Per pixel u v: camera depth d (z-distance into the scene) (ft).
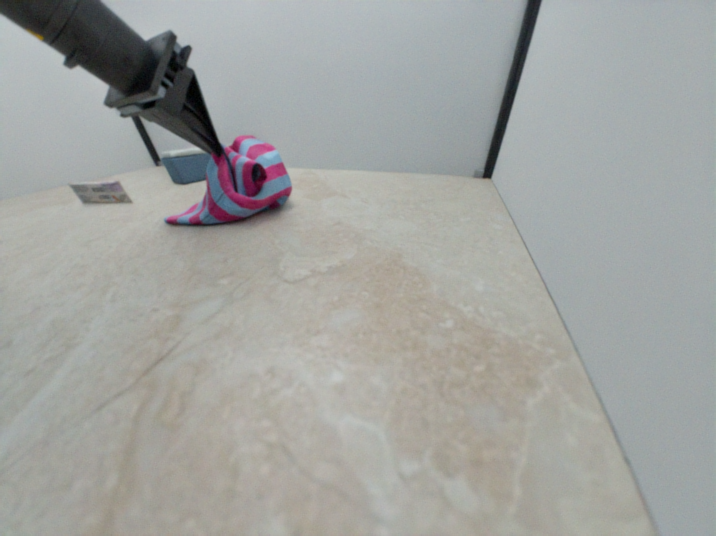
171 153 1.580
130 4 1.722
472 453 0.289
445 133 1.588
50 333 0.469
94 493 0.253
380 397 0.353
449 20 1.239
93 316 0.514
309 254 0.738
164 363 0.408
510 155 1.182
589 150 0.484
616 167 0.393
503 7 1.138
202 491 0.260
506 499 0.250
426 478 0.269
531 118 0.933
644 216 0.319
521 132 1.049
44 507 0.239
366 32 1.393
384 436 0.308
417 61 1.400
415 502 0.252
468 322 0.479
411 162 1.783
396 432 0.312
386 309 0.518
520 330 0.458
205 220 0.950
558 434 0.303
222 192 0.908
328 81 1.633
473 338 0.444
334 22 1.412
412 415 0.330
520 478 0.266
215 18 1.606
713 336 0.211
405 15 1.286
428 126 1.597
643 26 0.366
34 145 1.794
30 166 1.799
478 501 0.250
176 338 0.457
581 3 0.618
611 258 0.370
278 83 1.752
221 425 0.321
